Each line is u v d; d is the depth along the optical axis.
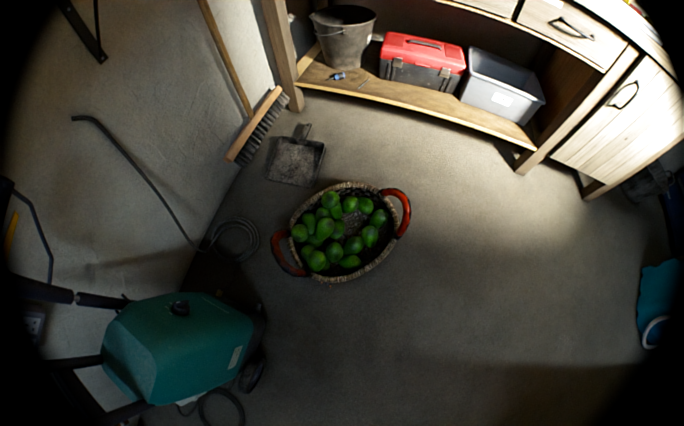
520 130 0.901
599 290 0.715
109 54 0.327
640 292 0.649
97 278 0.418
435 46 0.878
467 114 0.937
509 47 0.966
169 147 0.628
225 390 0.619
